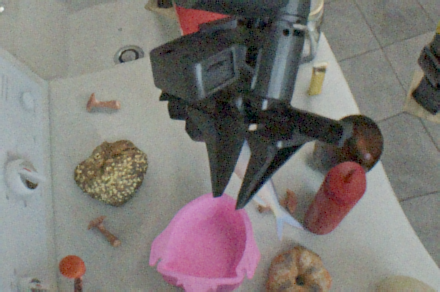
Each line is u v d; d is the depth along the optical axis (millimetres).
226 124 348
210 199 567
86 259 597
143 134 721
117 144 694
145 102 761
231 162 352
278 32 301
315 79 634
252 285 500
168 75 277
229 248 544
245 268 480
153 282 546
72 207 664
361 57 1632
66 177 704
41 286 503
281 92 304
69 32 1420
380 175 539
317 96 667
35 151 705
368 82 1547
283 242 528
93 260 593
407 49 1572
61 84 838
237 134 356
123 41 1334
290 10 299
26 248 565
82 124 766
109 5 1451
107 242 609
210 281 482
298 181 584
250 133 296
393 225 488
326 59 706
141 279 554
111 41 1347
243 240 522
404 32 1629
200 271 533
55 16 1382
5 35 1035
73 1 1442
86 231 630
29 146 698
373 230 493
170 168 666
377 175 541
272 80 302
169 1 857
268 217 562
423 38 1575
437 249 1094
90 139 742
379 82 1528
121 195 631
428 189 1200
